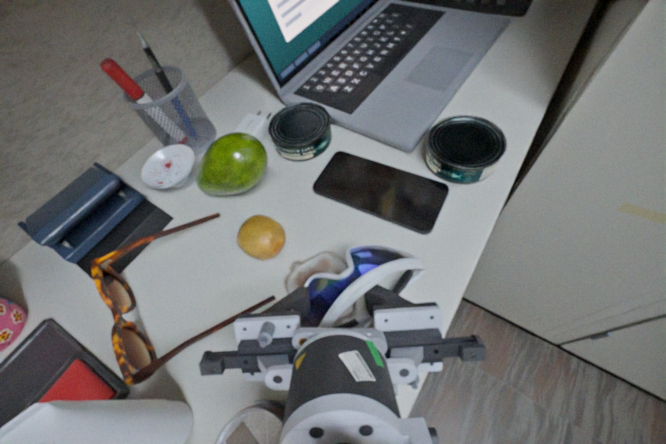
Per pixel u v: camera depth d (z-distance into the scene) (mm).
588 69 362
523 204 506
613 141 359
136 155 468
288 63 455
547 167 430
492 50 474
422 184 350
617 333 632
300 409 126
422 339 185
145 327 317
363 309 294
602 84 324
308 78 480
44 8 332
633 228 431
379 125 401
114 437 183
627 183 387
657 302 511
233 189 352
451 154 341
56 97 368
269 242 306
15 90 339
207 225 376
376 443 120
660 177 362
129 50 411
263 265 335
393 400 136
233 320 286
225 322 282
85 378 285
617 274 510
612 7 450
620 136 351
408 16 534
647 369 672
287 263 332
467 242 314
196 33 477
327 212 360
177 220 387
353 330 177
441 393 845
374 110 418
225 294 324
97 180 330
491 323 920
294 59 461
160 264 356
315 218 358
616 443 747
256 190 394
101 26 376
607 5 532
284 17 430
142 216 389
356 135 420
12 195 373
